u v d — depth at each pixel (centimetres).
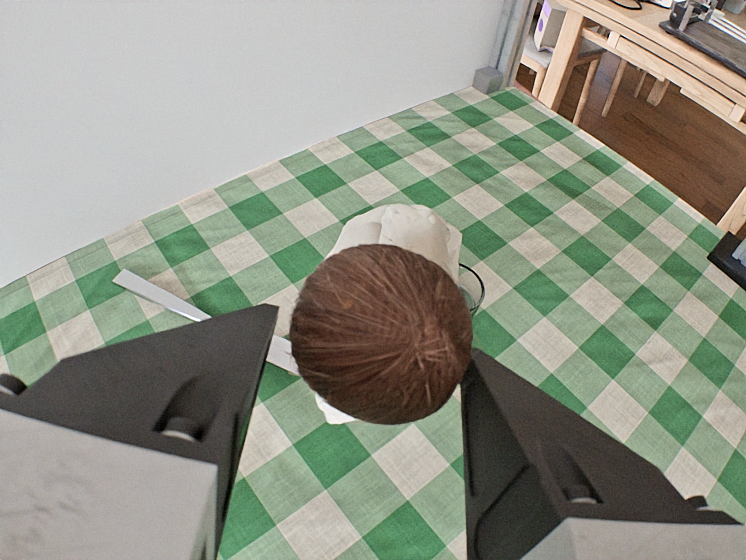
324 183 48.7
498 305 40.8
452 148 54.1
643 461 8.8
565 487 7.5
